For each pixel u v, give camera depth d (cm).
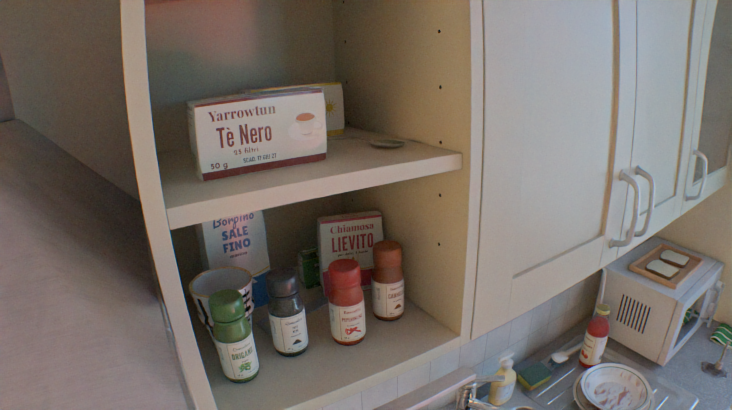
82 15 47.3
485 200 48.7
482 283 52.7
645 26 60.6
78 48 48.4
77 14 46.8
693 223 136.5
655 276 117.9
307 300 63.6
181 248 62.8
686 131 82.1
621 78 59.1
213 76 58.2
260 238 59.1
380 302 56.5
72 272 25.0
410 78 51.5
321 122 43.3
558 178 56.8
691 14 72.6
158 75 53.9
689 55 75.5
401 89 53.7
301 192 37.9
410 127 53.8
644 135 68.3
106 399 19.5
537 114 50.9
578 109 55.5
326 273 62.3
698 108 84.5
